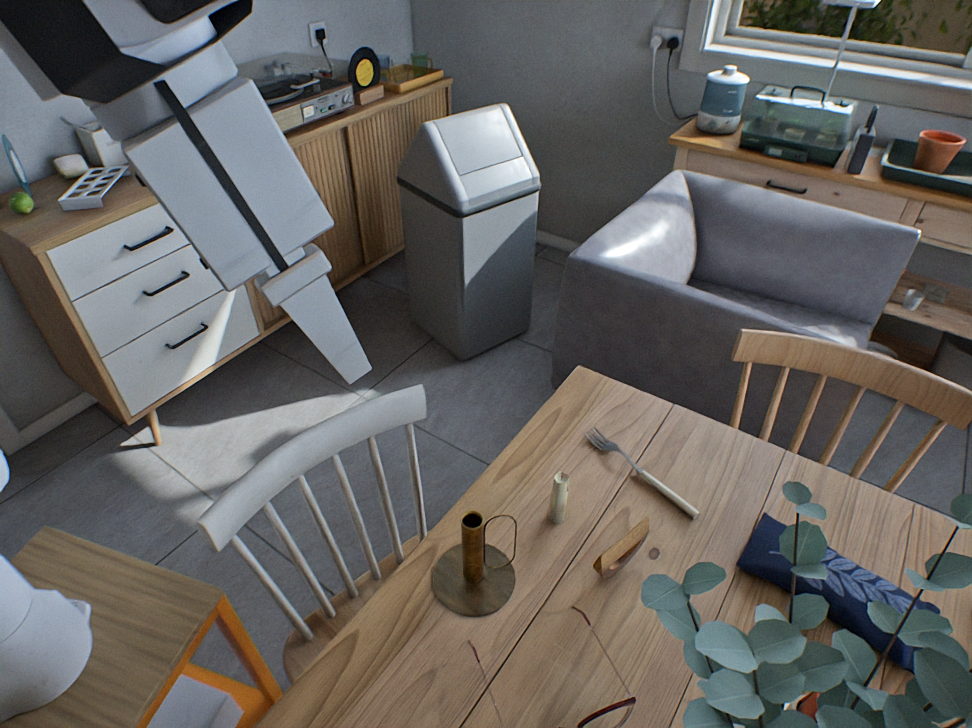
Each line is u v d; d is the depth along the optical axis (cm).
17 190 164.0
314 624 100.8
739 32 205.4
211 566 159.8
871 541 76.5
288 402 209.4
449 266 200.7
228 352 199.8
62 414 202.8
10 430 189.7
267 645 142.7
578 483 85.6
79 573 92.9
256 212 25.5
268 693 112.7
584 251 142.4
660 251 154.5
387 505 102.5
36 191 162.7
